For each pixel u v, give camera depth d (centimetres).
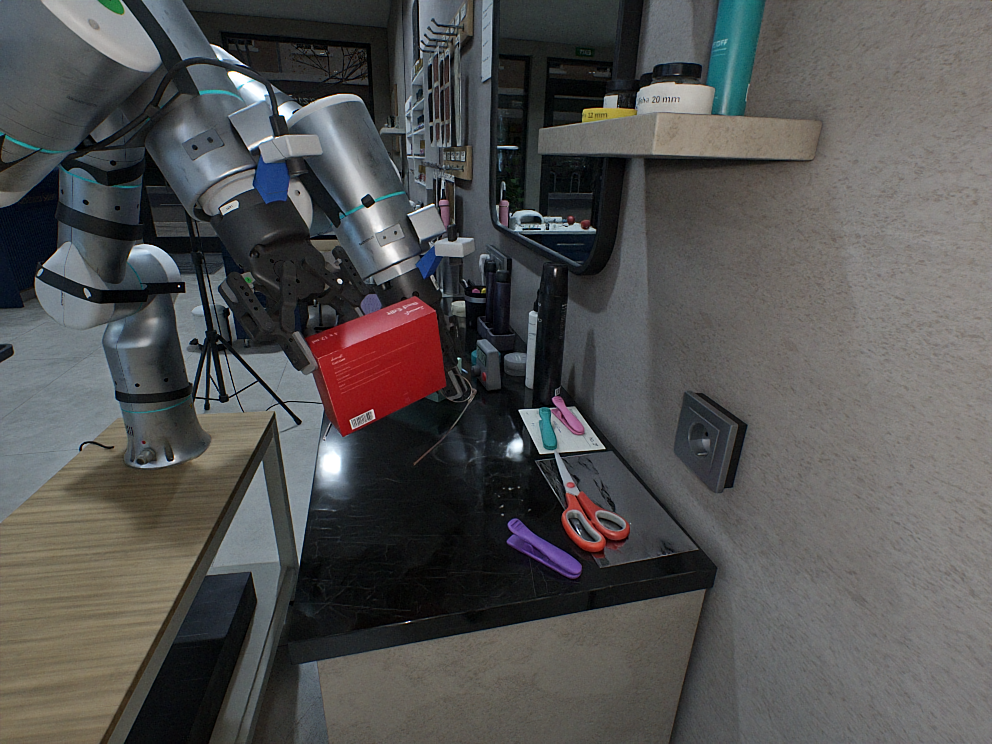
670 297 64.6
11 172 41.2
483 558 56.7
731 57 42.4
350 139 56.0
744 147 40.7
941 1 32.7
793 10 43.7
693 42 57.0
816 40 41.7
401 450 76.9
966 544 33.3
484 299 128.9
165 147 43.9
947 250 33.3
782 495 48.5
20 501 187.2
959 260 32.6
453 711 56.5
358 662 50.4
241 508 187.2
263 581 136.4
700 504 61.3
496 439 80.7
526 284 124.6
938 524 34.9
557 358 89.4
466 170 178.4
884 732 39.8
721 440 53.2
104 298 85.3
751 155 41.1
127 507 92.0
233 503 98.1
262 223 45.6
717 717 60.8
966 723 34.0
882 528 38.9
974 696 33.4
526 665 56.5
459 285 175.5
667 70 48.7
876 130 37.4
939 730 35.8
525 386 99.9
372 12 535.8
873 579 39.9
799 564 47.0
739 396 53.4
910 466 36.5
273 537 173.6
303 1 504.5
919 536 36.2
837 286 41.3
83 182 77.6
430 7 250.5
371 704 53.0
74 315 85.5
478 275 179.9
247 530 176.4
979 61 30.9
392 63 549.5
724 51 42.5
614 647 58.9
